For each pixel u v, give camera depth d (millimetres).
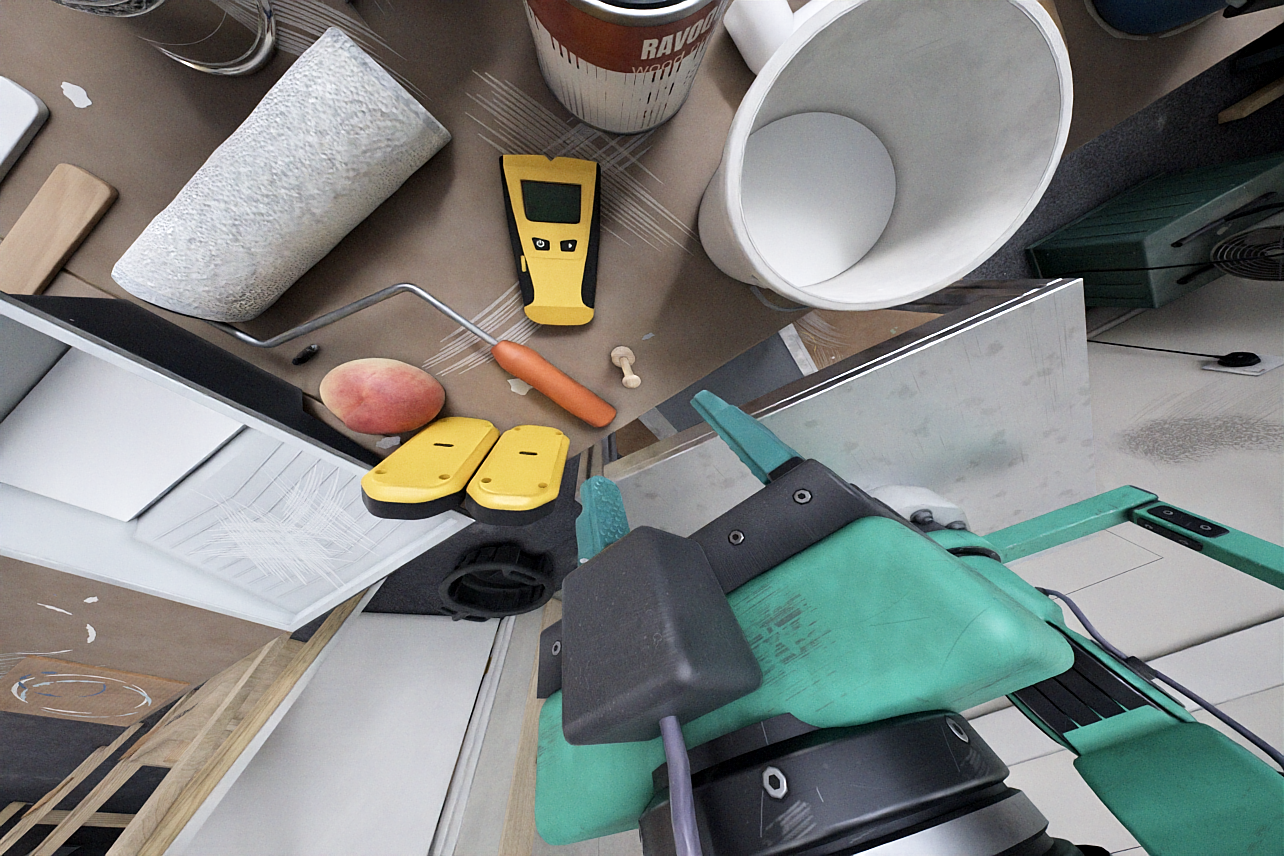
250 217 199
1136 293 972
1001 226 187
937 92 186
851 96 203
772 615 66
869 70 182
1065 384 389
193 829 783
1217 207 842
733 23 210
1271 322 902
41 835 2517
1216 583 630
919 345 353
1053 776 571
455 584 1506
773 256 260
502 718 1295
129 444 306
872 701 51
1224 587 622
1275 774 191
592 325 311
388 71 218
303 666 1107
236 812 1023
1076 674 258
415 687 1412
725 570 79
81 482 320
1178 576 661
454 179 249
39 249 241
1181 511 349
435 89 225
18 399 278
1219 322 972
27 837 2510
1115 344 1066
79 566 308
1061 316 345
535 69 225
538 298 271
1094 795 539
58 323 214
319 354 300
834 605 60
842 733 51
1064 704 253
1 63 201
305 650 1157
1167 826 198
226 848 963
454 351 310
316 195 203
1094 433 930
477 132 237
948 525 422
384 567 342
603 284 295
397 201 252
